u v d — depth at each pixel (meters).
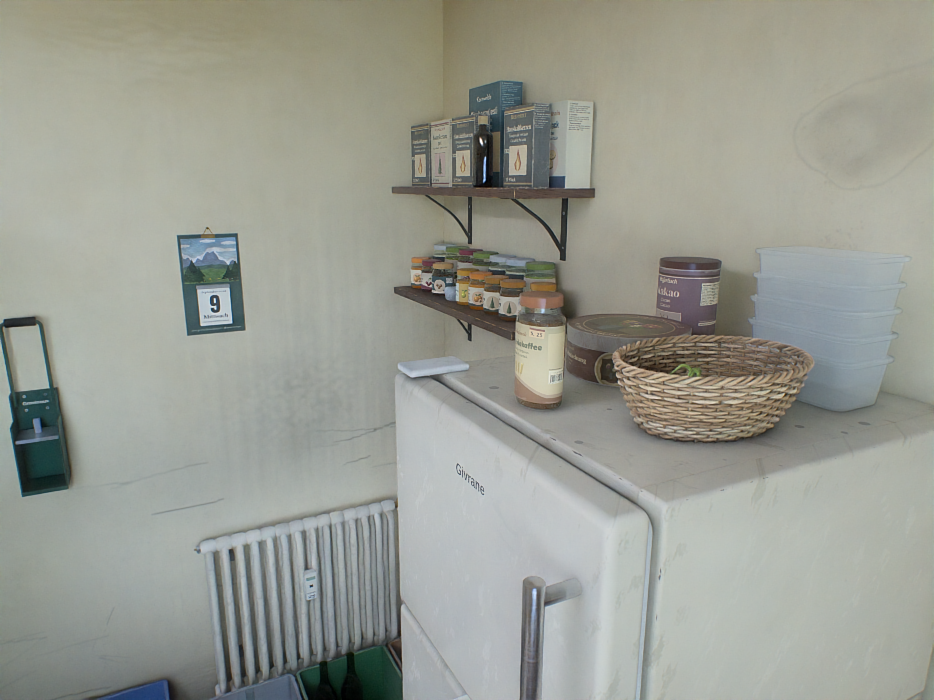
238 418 2.125
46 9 1.676
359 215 2.159
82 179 1.790
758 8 1.114
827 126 1.029
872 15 0.951
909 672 0.923
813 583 0.763
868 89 0.967
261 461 2.191
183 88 1.852
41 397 1.855
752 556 0.698
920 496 0.830
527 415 0.858
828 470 0.727
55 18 1.688
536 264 1.656
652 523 0.639
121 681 2.140
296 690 2.119
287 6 1.926
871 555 0.808
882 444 0.769
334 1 1.981
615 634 0.627
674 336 0.964
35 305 1.805
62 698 2.067
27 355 1.822
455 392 1.003
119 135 1.807
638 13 1.362
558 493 0.666
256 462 2.184
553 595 0.631
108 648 2.098
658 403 0.742
